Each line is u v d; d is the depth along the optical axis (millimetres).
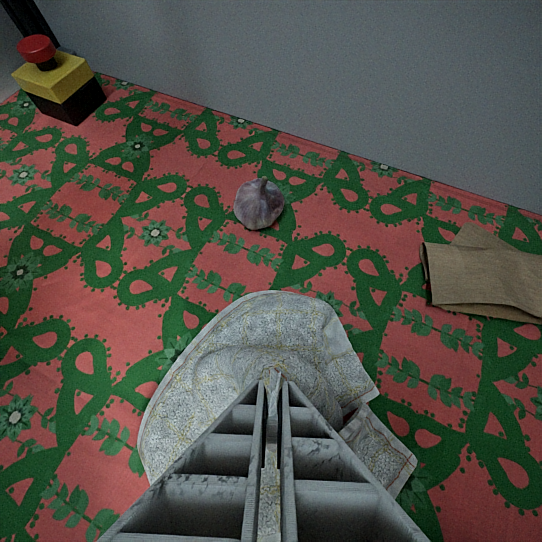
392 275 288
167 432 219
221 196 333
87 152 366
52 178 348
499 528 204
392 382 245
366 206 324
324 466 73
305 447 71
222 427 79
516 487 214
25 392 245
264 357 122
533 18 199
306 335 232
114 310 275
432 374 248
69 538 204
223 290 283
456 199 327
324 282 285
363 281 285
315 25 260
